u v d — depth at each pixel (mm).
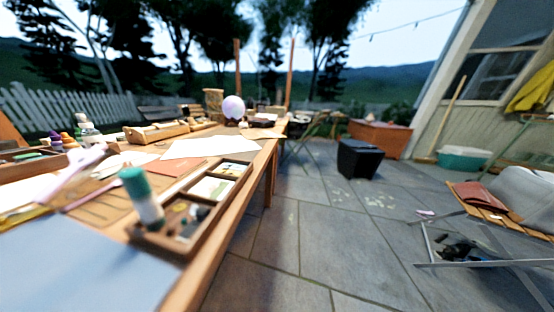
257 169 297
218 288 625
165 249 121
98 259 116
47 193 153
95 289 98
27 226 144
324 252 791
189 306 101
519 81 1618
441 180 1627
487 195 607
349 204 1184
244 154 378
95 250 123
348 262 745
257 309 565
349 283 657
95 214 166
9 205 173
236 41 2848
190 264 121
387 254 792
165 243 119
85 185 184
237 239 851
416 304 593
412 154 2232
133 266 112
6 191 198
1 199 182
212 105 784
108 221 158
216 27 4237
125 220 162
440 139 2048
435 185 1518
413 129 1937
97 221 158
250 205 1138
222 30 4528
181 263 121
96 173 256
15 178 228
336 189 1390
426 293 630
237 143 472
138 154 355
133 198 121
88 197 186
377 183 1523
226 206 182
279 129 766
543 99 1512
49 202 156
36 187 209
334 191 1357
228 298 594
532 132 1753
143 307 90
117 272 108
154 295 96
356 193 1336
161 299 94
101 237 135
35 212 159
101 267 111
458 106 1846
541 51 1490
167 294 101
